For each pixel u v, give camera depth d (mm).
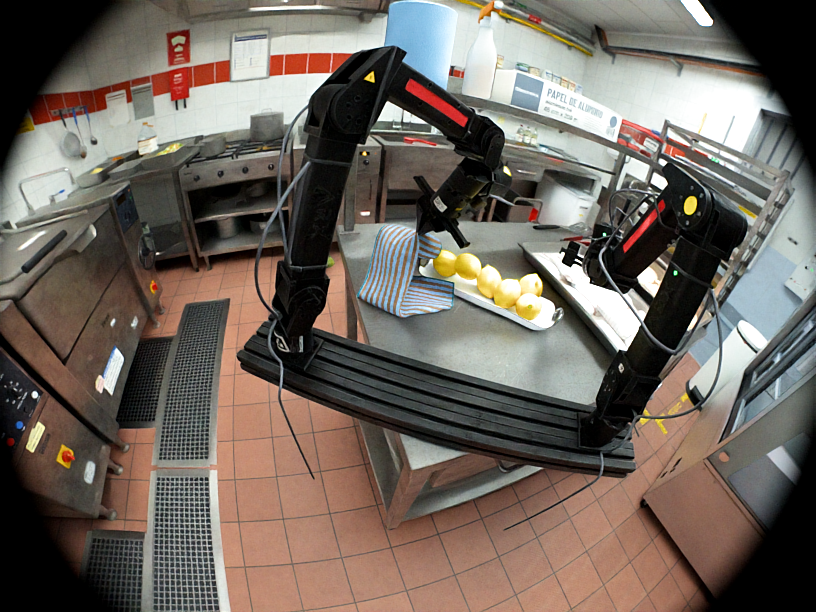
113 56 1162
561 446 405
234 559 785
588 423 406
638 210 1119
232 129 2053
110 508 739
